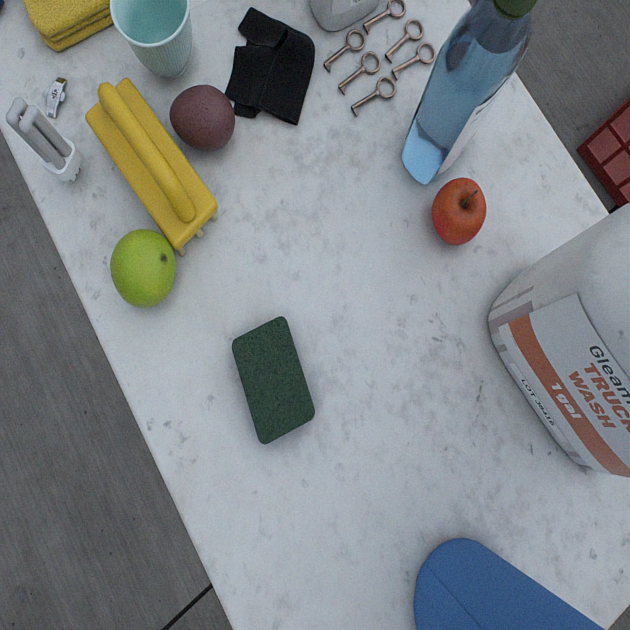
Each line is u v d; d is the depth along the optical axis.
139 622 1.099
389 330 0.501
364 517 0.465
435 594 0.402
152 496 1.150
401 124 0.546
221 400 0.479
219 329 0.492
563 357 0.389
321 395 0.485
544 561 0.466
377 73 0.556
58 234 0.501
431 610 0.401
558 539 0.471
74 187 0.512
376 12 0.572
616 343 0.326
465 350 0.501
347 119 0.543
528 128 0.553
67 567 1.112
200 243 0.507
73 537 1.124
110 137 0.477
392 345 0.498
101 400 1.185
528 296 0.414
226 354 0.487
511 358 0.474
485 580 0.358
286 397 0.451
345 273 0.510
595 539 0.473
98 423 1.175
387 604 0.452
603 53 1.448
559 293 0.367
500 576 0.355
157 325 0.489
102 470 1.155
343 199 0.525
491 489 0.476
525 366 0.454
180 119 0.482
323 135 0.538
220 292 0.499
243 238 0.511
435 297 0.510
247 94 0.538
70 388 1.186
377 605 0.451
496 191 0.537
